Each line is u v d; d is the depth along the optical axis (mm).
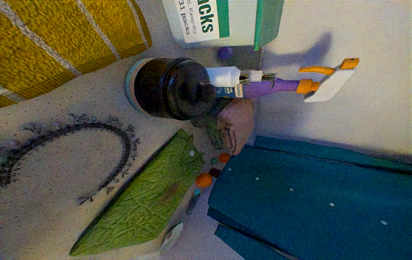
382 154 455
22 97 107
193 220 489
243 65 395
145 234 285
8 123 109
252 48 350
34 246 147
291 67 362
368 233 314
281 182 429
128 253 280
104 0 123
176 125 289
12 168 115
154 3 177
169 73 144
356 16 250
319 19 273
